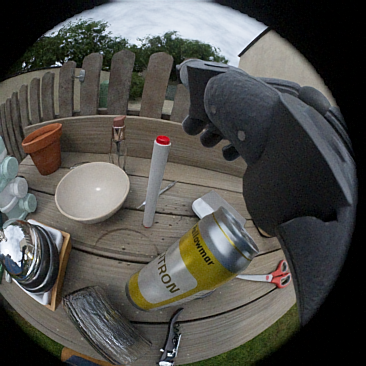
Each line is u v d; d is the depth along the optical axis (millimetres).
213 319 113
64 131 285
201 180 345
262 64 2262
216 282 67
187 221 244
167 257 94
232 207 288
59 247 121
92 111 345
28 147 159
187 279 73
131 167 330
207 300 139
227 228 70
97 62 211
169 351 65
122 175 220
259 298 131
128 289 109
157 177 136
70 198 192
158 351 68
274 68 1714
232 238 66
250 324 89
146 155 362
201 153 352
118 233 201
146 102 340
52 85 224
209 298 141
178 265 81
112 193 232
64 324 62
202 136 95
